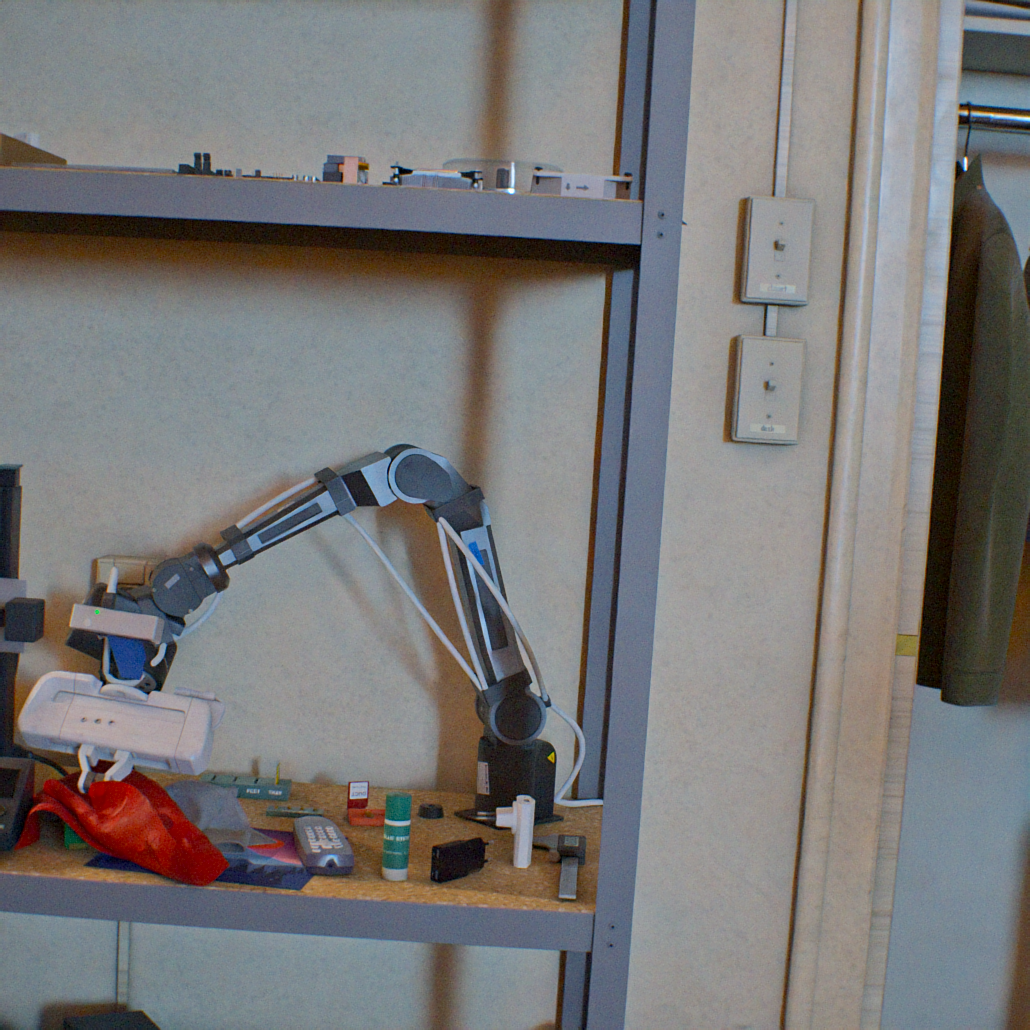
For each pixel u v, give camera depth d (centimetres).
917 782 303.7
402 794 184.2
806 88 217.7
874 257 218.1
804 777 225.2
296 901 177.6
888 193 217.7
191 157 218.1
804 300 216.5
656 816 225.5
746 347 217.0
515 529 222.3
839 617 221.3
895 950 306.3
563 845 195.2
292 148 218.1
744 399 217.5
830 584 220.9
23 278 219.3
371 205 171.7
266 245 219.1
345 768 224.8
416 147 218.2
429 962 227.0
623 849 176.8
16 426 220.8
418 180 189.9
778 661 223.9
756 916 226.7
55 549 222.2
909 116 217.0
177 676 223.7
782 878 226.3
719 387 220.9
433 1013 227.6
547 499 222.0
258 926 177.8
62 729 192.6
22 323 219.7
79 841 187.0
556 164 218.4
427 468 201.1
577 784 225.1
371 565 222.6
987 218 246.1
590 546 222.5
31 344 220.0
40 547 222.2
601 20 216.9
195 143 218.0
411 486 201.0
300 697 224.0
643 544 174.2
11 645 202.7
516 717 206.2
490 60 217.3
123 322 219.8
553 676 223.9
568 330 220.2
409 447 202.4
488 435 221.3
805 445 221.6
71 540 222.1
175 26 216.7
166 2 216.4
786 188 218.8
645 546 174.3
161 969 227.0
